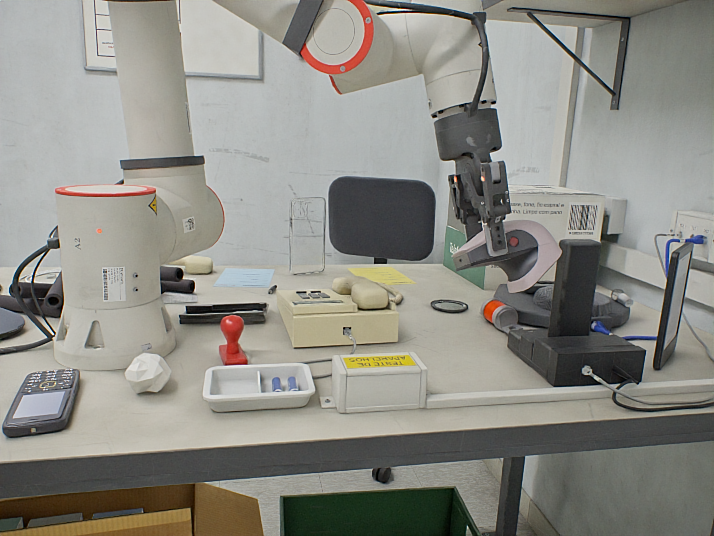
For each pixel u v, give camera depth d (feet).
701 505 3.232
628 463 3.841
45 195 6.604
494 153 5.820
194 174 2.678
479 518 5.198
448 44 2.074
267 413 1.968
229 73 6.656
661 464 3.538
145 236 2.302
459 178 2.256
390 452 1.870
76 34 6.282
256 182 7.036
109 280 2.235
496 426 1.938
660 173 3.521
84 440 1.757
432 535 4.623
